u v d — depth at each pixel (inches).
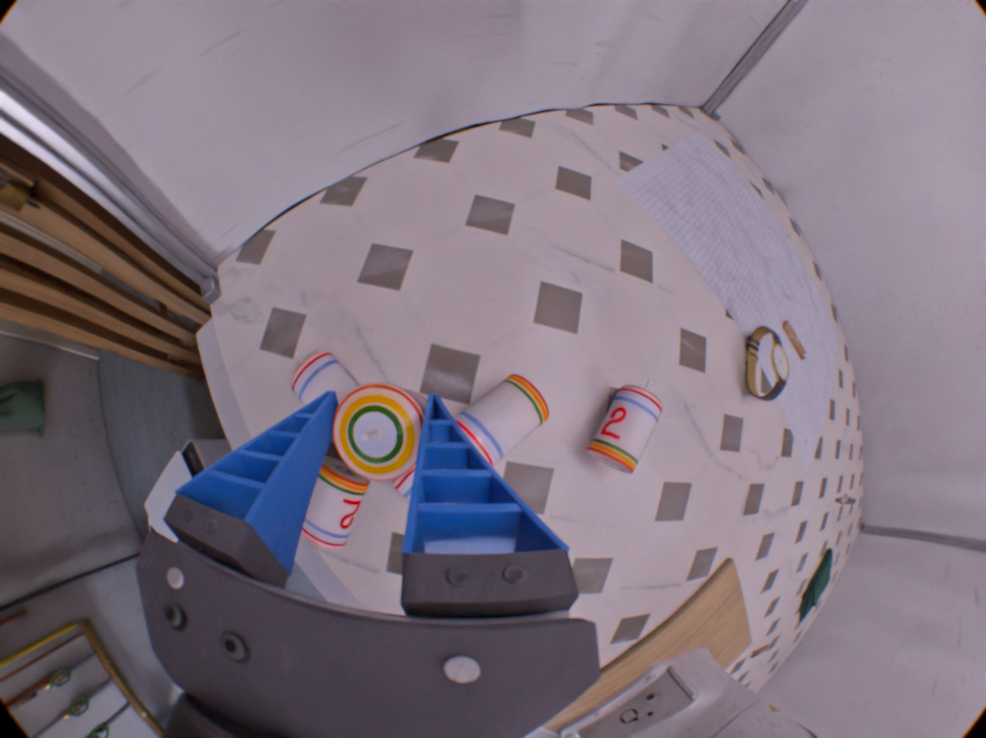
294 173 8.42
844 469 12.60
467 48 7.09
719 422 10.72
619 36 7.70
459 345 9.75
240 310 8.79
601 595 8.84
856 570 9.24
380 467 4.61
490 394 8.33
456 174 10.92
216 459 23.10
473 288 10.14
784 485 10.91
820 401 12.54
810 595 9.50
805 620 9.64
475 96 9.94
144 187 3.21
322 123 7.13
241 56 2.64
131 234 10.74
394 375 9.30
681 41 7.97
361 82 6.43
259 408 8.39
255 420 8.29
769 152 14.20
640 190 12.23
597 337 10.47
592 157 12.20
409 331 9.60
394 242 10.05
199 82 2.31
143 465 29.70
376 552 8.19
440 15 5.01
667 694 5.81
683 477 10.06
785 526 10.55
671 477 9.99
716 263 12.23
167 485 17.87
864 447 13.73
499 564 2.30
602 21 6.63
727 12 4.52
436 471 3.41
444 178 10.81
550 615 2.13
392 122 9.00
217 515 2.05
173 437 33.44
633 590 9.00
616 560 9.16
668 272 11.54
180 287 20.98
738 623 8.62
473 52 7.41
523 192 11.17
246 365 8.54
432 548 3.16
